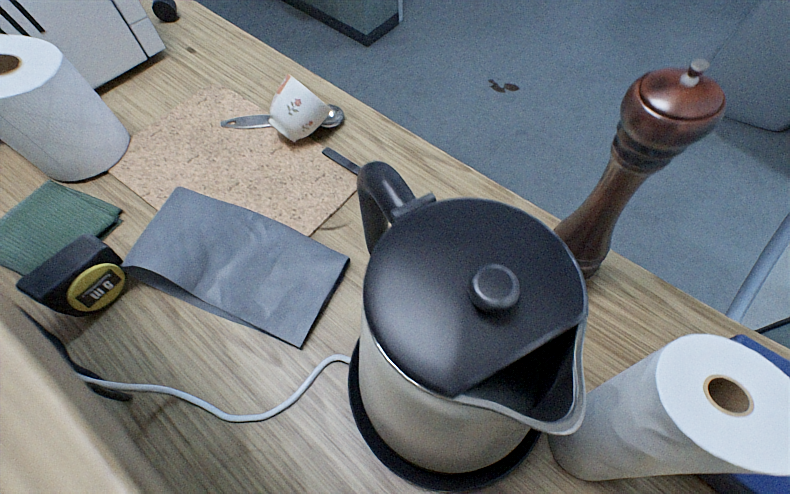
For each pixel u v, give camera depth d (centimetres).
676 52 192.4
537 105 179.7
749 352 22.7
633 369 25.7
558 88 184.2
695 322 44.1
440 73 191.5
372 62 196.6
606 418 27.5
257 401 41.5
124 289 47.9
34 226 51.2
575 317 21.9
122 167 56.1
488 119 176.7
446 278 22.5
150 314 46.4
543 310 21.8
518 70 190.7
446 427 24.3
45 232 50.7
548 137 170.7
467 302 21.8
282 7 219.3
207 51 68.1
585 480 37.5
